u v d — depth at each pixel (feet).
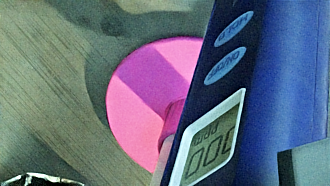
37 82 0.773
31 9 0.718
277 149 0.304
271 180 0.288
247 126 0.317
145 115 0.755
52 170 0.844
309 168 0.239
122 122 0.767
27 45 0.747
